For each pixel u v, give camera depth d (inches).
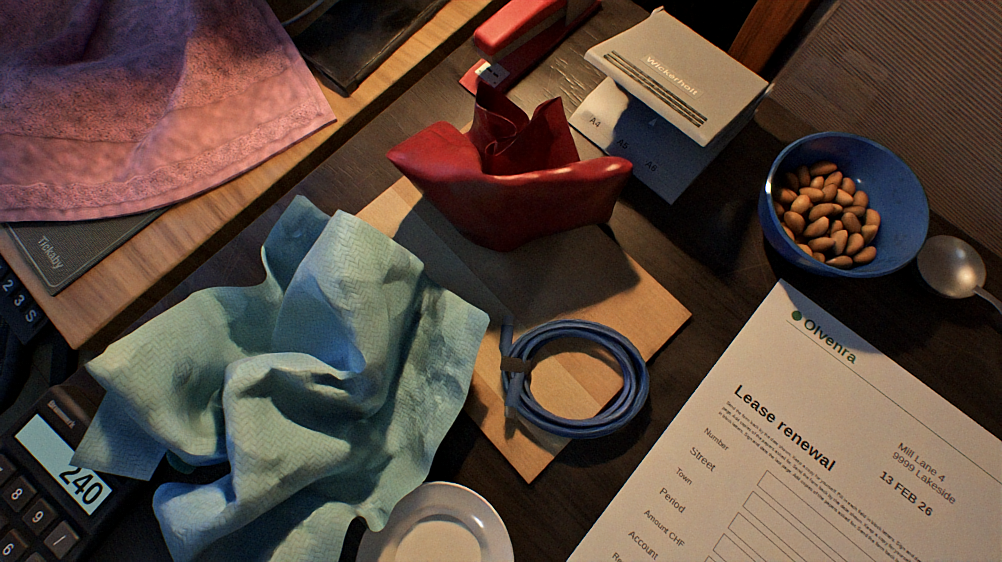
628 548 10.99
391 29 14.99
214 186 13.82
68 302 13.00
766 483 11.35
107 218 13.58
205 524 7.89
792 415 11.79
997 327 12.35
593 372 12.04
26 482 11.15
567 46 15.18
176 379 8.98
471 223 11.56
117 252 13.40
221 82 14.05
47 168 13.23
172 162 13.53
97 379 7.80
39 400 11.56
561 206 11.33
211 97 13.86
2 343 20.97
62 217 13.40
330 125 14.48
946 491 11.22
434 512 11.07
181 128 13.48
